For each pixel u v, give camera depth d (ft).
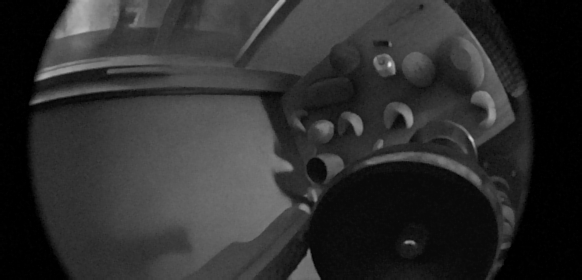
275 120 2.408
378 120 1.474
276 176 2.091
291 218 0.226
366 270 0.224
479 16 1.226
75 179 0.932
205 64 1.872
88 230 0.861
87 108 1.174
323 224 0.224
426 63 1.032
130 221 1.138
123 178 1.235
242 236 1.622
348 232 0.237
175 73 1.779
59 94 0.909
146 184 1.341
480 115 0.833
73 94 1.032
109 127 1.286
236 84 2.190
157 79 1.651
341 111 1.721
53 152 0.819
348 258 0.236
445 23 0.894
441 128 0.345
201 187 1.611
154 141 1.516
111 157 1.223
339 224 0.236
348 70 1.495
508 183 1.270
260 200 1.875
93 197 1.003
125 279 0.881
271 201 1.935
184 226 1.387
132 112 1.469
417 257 0.191
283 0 1.442
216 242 1.474
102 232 0.942
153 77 1.631
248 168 1.948
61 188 0.800
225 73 2.109
